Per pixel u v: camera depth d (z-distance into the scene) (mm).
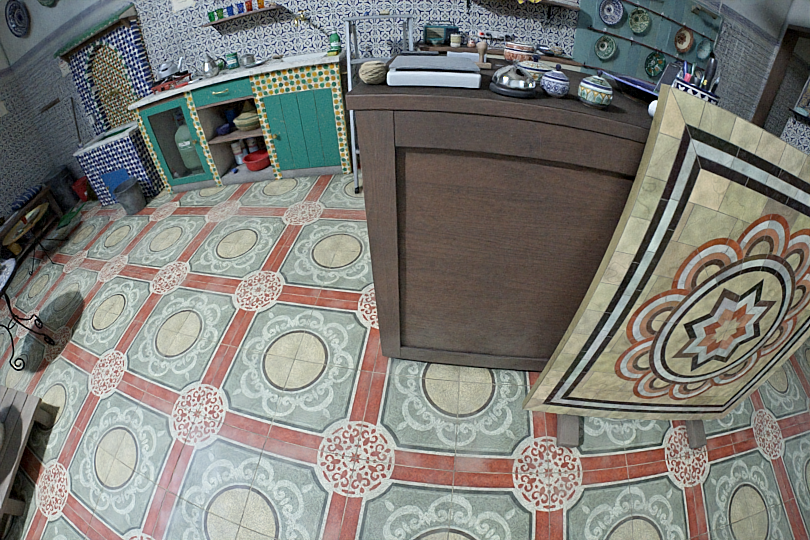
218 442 912
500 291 768
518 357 981
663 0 1344
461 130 487
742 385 601
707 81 337
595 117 411
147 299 1409
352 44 1956
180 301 1395
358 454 903
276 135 1961
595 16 1619
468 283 767
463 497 786
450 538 698
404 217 656
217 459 867
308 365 1147
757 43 1248
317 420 989
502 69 442
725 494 548
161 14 1557
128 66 1736
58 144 2148
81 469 725
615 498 693
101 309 1358
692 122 330
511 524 706
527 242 641
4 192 1628
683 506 589
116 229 1959
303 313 1329
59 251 1830
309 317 1313
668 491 649
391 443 928
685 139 352
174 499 739
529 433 912
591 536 624
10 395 763
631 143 423
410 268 764
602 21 1635
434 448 909
